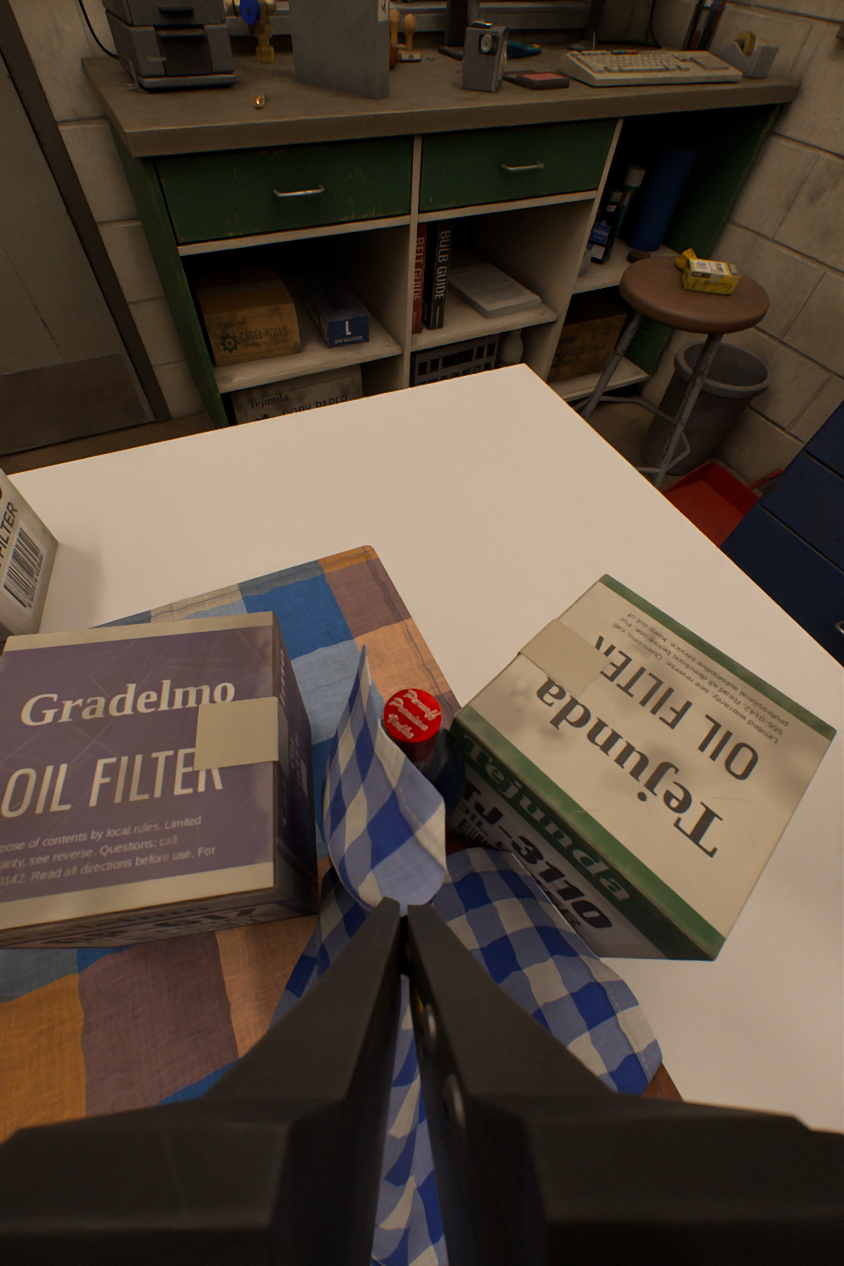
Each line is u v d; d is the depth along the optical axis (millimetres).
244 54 1232
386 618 323
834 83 1255
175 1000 209
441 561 353
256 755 152
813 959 227
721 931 131
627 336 1253
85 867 134
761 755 159
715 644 322
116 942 196
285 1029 65
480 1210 51
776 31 1318
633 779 153
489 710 163
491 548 362
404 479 401
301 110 949
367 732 138
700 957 132
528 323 1537
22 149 1214
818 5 1233
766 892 241
